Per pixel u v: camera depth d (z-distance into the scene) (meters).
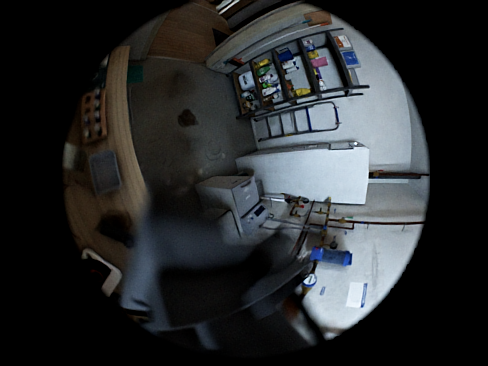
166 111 1.024
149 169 0.943
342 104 1.165
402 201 0.655
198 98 1.296
